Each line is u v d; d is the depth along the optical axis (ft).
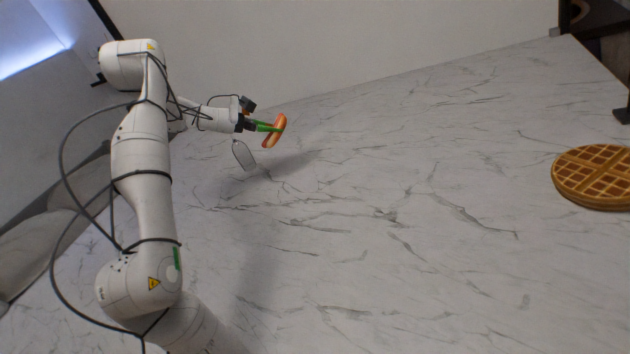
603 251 1.946
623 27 4.157
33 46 8.174
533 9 4.071
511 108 3.319
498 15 4.191
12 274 6.052
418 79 4.555
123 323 1.667
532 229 2.220
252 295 2.644
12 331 3.407
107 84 9.313
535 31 4.210
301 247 2.864
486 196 2.575
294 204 3.371
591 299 1.778
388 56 4.798
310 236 2.930
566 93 3.192
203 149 5.362
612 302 1.732
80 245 4.330
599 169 2.257
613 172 2.197
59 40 8.745
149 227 1.684
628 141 2.493
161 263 1.646
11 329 3.440
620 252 1.908
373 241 2.631
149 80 2.041
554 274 1.946
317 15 4.659
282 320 2.368
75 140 8.589
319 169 3.704
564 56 3.705
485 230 2.344
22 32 7.998
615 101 2.870
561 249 2.046
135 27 5.366
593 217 2.130
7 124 7.332
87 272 3.767
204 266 3.125
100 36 8.389
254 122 3.422
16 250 6.204
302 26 4.796
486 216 2.432
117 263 1.657
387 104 4.315
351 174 3.420
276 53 5.132
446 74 4.376
